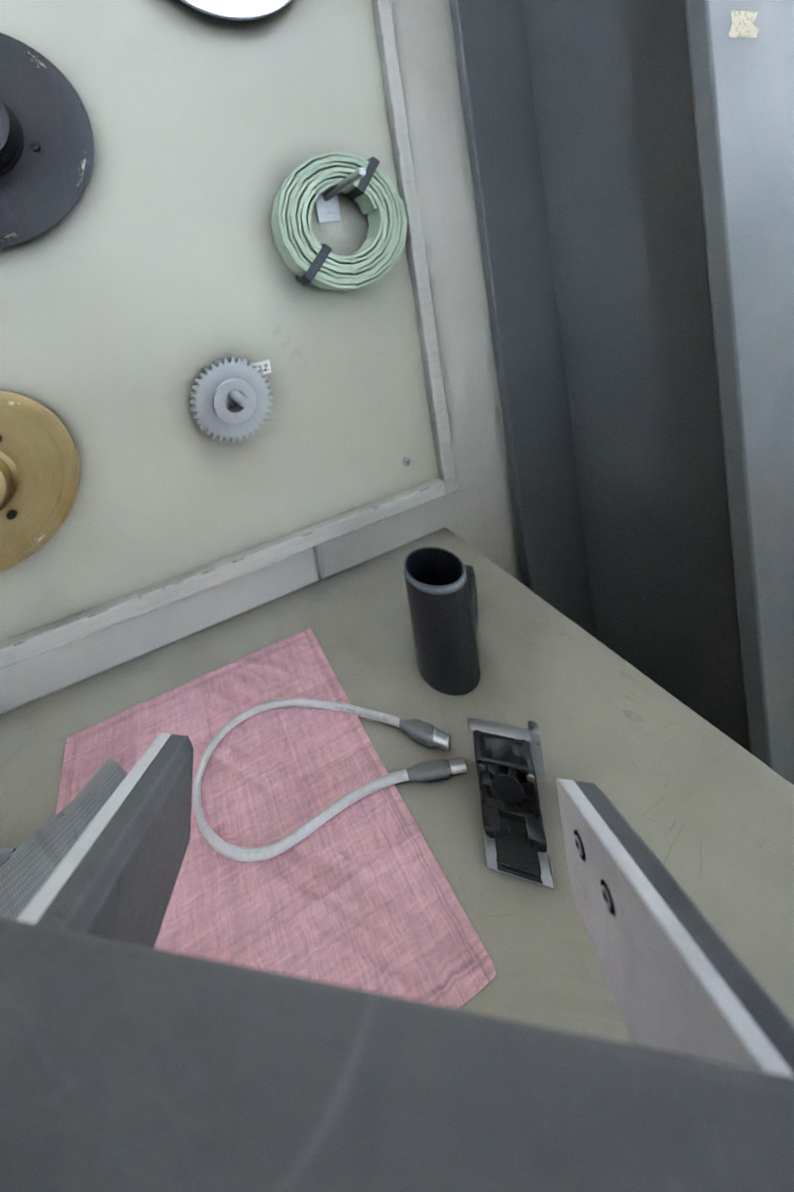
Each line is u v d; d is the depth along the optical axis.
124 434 0.466
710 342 0.493
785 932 0.243
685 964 0.055
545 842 0.289
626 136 0.536
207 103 0.486
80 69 0.444
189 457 0.488
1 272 0.425
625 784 0.318
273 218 0.493
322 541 0.531
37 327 0.436
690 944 0.057
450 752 0.357
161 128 0.471
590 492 0.670
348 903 0.282
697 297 0.497
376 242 0.516
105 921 0.064
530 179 0.642
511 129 0.628
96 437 0.457
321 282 0.491
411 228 0.563
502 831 0.302
